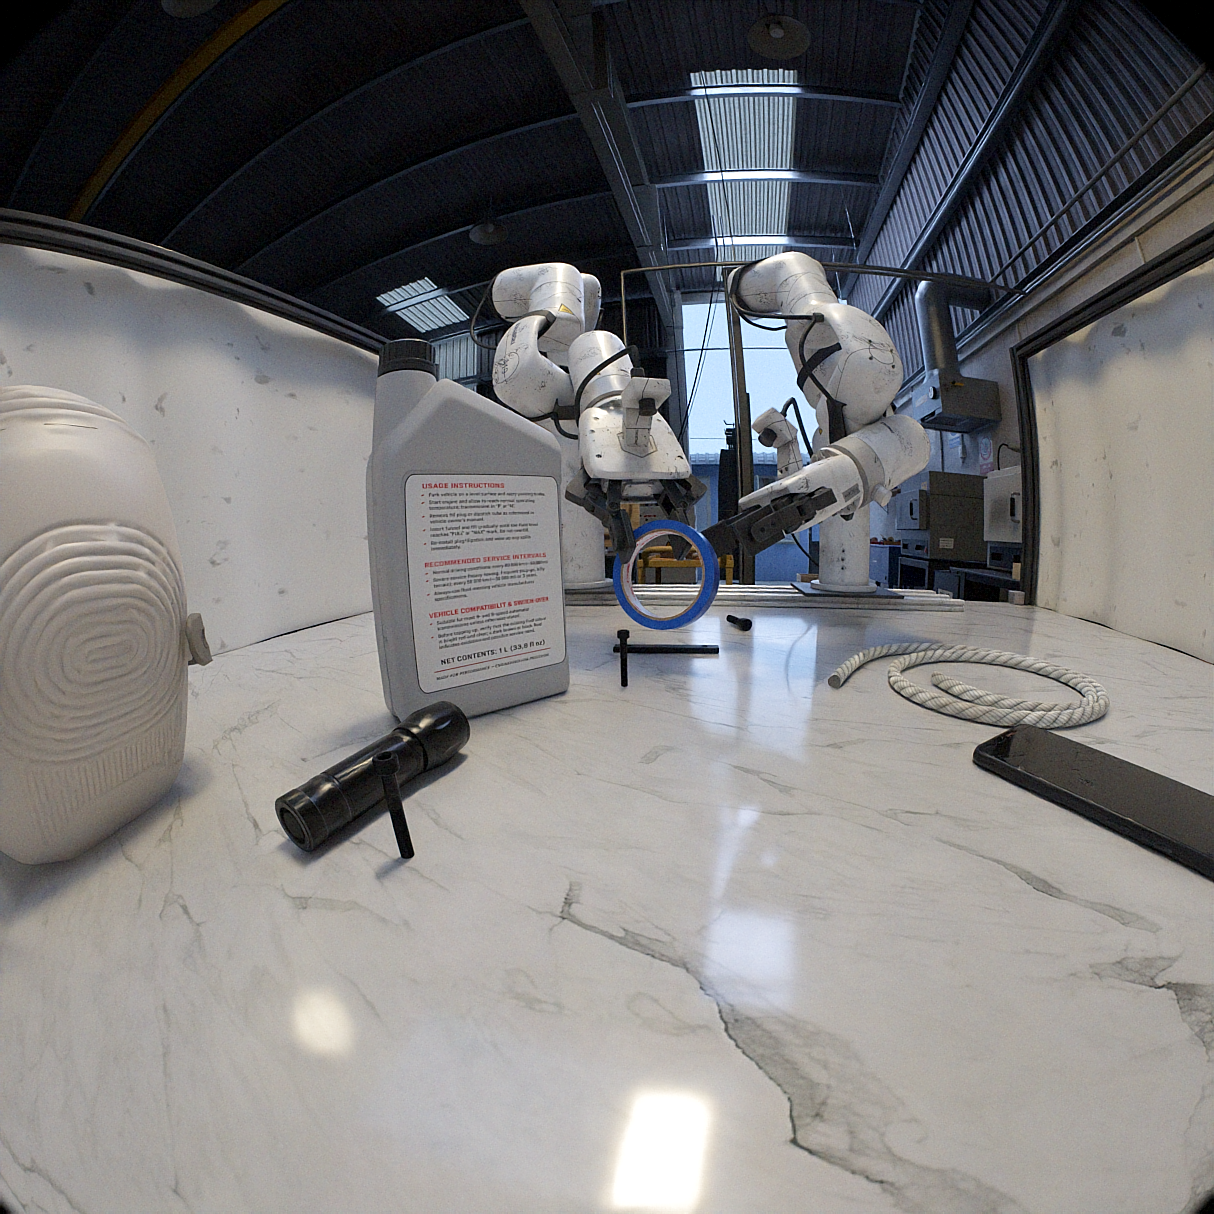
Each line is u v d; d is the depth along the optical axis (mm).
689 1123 68
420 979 110
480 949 125
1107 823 124
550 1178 55
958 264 2264
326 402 718
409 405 267
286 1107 59
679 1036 93
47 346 221
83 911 91
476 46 1810
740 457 2544
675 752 265
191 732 275
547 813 207
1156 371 311
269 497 633
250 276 4248
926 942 107
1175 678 264
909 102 1785
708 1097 74
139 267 290
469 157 3207
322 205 3376
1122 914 81
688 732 292
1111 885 96
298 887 142
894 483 437
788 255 509
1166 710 208
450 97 2348
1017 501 1503
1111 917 83
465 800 217
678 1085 78
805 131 2656
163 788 183
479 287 5728
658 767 248
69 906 89
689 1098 74
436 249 4709
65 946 72
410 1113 67
